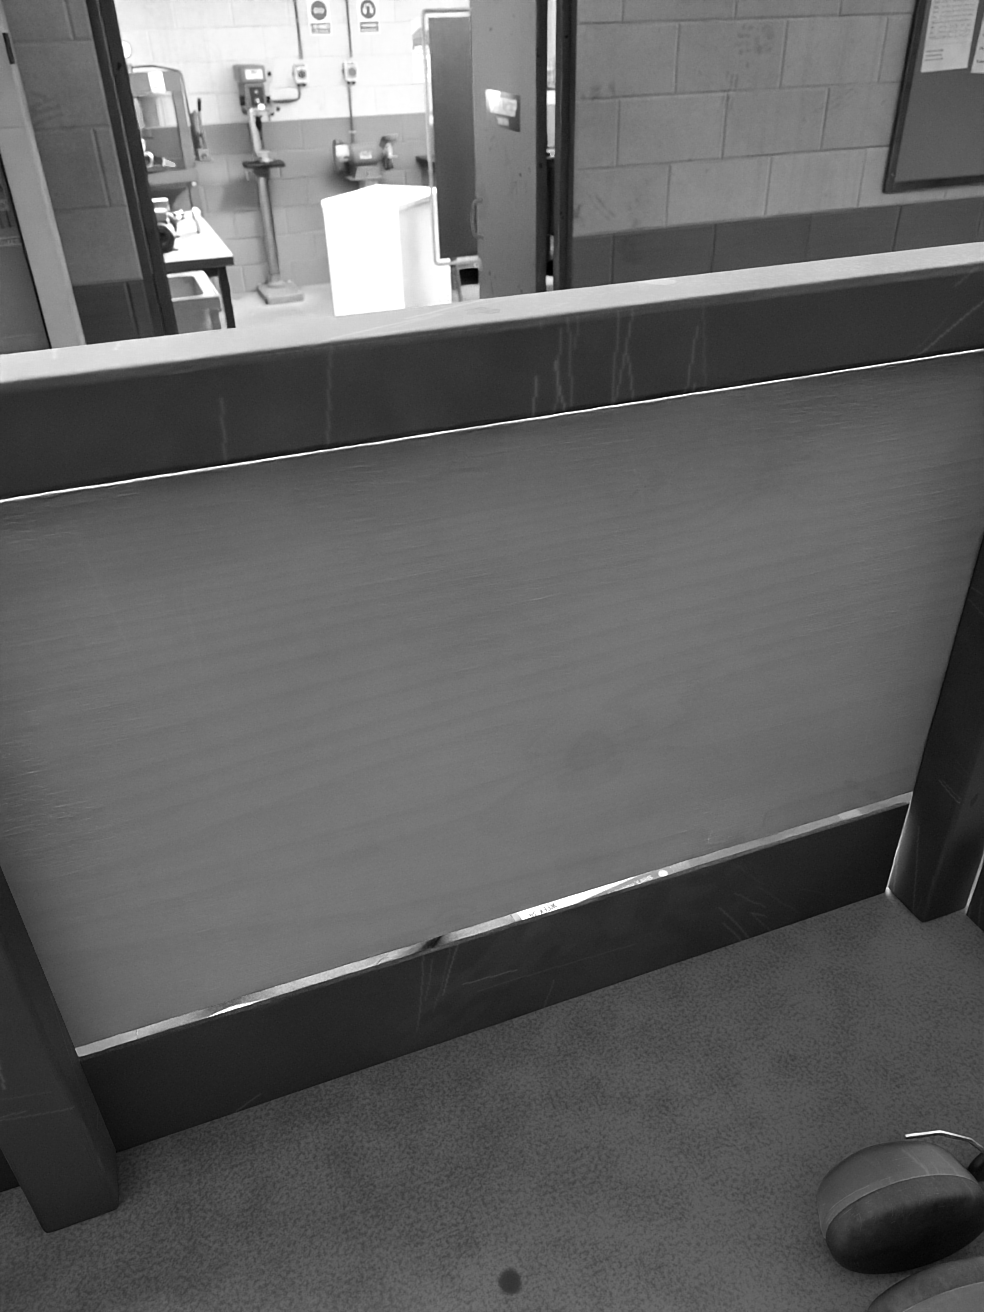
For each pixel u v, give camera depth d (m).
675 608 0.602
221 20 7.054
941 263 0.496
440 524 0.515
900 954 0.787
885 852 0.811
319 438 0.420
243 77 6.921
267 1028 0.654
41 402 0.374
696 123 3.287
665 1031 0.733
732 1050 0.718
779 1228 0.613
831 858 0.787
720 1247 0.604
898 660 0.702
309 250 8.043
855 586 0.648
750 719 0.678
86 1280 0.597
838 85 3.399
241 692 0.523
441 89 5.844
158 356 0.390
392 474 0.491
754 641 0.641
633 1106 0.683
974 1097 0.683
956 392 0.594
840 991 0.759
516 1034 0.734
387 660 0.546
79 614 0.470
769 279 0.476
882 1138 0.660
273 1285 0.592
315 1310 0.580
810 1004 0.750
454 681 0.570
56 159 2.709
